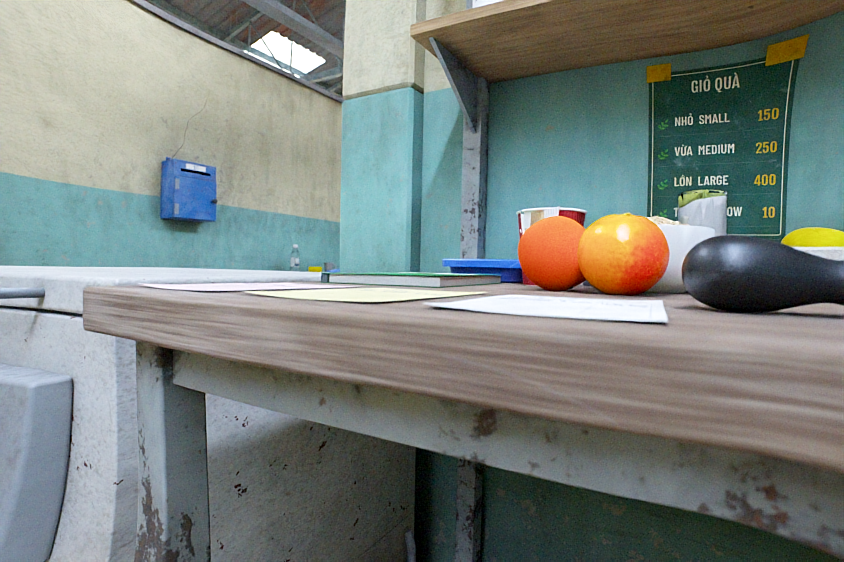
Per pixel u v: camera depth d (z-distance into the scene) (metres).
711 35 0.680
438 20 0.698
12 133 2.043
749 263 0.218
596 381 0.152
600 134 0.816
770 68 0.685
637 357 0.146
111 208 2.343
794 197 0.676
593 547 0.835
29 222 2.069
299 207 3.556
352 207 1.032
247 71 3.062
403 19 0.955
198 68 2.736
